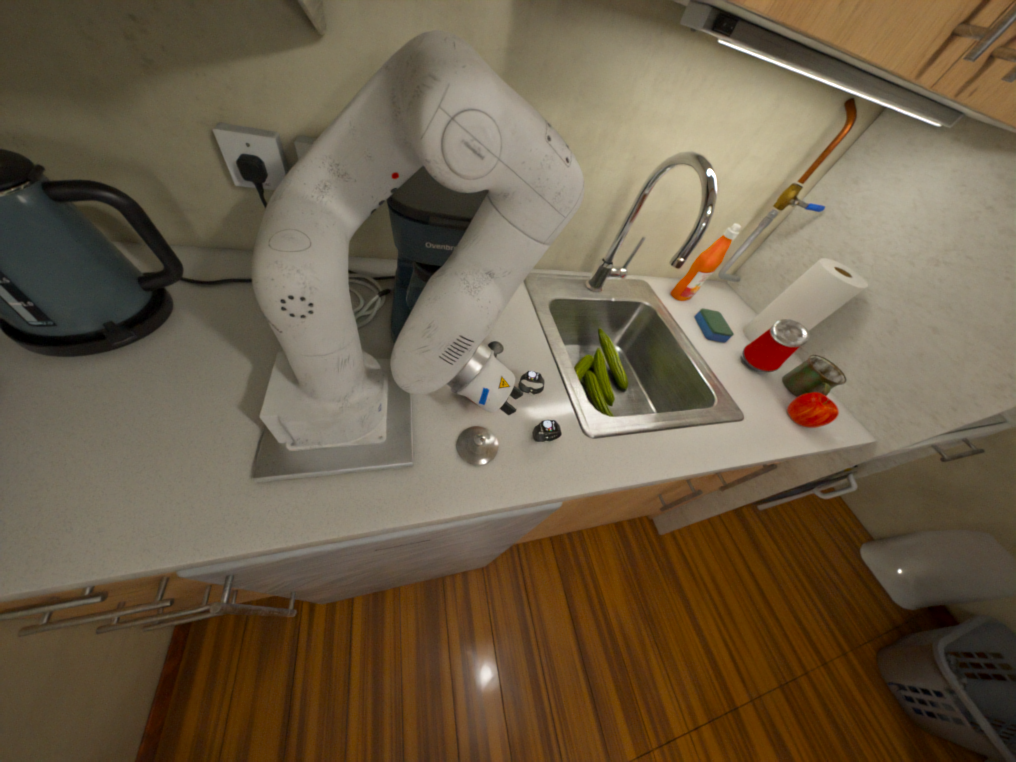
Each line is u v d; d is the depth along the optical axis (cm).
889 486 162.5
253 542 38.0
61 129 47.7
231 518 38.9
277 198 31.5
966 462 139.6
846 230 79.6
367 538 46.4
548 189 26.2
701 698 111.3
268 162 53.7
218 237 64.3
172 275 50.0
